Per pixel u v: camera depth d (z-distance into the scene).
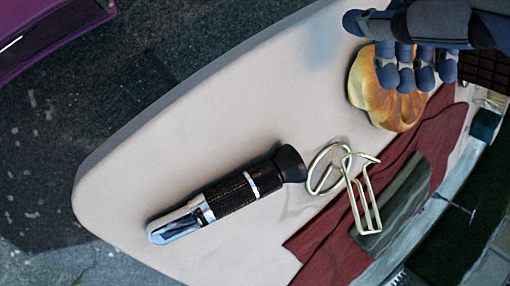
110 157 0.166
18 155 0.625
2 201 0.626
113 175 0.171
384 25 0.108
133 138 0.171
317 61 0.228
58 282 0.877
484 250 4.208
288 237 0.331
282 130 0.242
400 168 0.420
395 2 0.112
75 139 0.735
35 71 0.572
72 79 0.656
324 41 0.222
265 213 0.282
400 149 0.391
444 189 3.987
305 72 0.227
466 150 3.905
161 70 0.584
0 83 0.421
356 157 0.334
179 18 0.765
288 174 0.223
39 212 0.734
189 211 0.200
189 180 0.211
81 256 0.908
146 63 0.774
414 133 0.401
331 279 0.484
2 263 0.675
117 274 1.056
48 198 0.742
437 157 0.532
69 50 0.614
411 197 0.421
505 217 4.413
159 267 0.234
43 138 0.665
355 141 0.317
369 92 0.242
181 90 0.190
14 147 0.608
